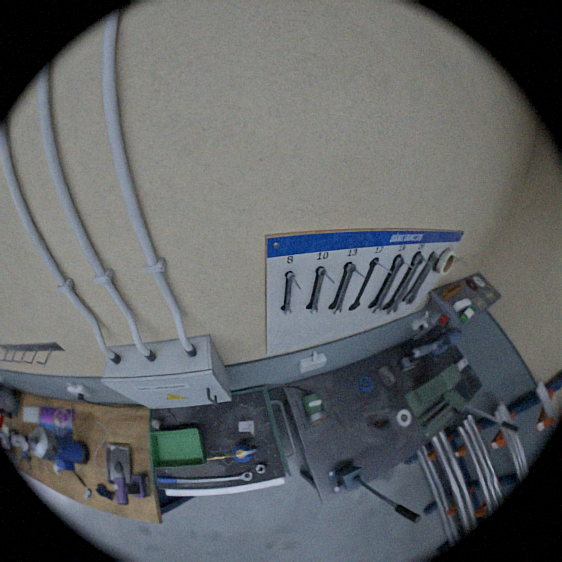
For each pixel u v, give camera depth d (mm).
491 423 585
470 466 635
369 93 189
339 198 323
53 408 582
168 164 214
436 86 163
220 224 303
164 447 602
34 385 499
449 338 1012
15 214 127
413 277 571
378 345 1018
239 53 129
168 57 108
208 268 357
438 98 182
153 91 136
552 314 319
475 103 167
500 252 701
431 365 1007
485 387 781
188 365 424
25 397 509
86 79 76
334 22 97
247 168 252
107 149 163
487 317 840
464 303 618
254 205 296
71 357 421
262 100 186
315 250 378
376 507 788
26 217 137
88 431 590
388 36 103
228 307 446
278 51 135
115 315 365
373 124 230
